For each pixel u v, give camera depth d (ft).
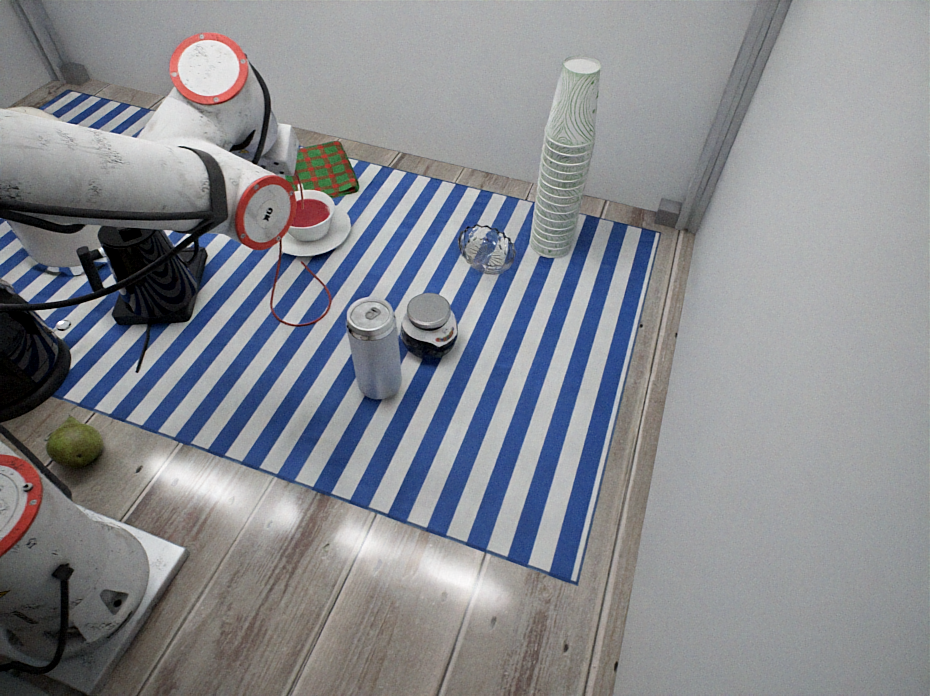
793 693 0.883
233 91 2.094
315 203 3.622
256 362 3.064
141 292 3.011
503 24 3.373
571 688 2.188
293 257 3.553
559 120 2.968
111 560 2.164
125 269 2.911
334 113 4.208
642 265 3.589
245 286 3.395
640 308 3.370
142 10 4.125
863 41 1.477
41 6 4.374
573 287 3.459
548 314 3.323
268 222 2.056
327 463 2.720
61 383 2.945
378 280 3.453
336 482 2.664
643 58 3.254
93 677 2.120
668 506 2.164
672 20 3.074
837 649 0.801
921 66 1.086
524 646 2.271
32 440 2.759
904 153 1.048
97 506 2.570
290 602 2.347
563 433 2.851
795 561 1.003
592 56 3.337
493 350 3.154
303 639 2.266
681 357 2.883
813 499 1.003
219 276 3.439
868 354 0.959
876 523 0.795
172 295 3.097
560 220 3.392
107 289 1.970
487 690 2.177
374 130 4.198
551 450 2.792
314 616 2.317
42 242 3.219
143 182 1.629
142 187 1.630
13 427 2.798
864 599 0.772
